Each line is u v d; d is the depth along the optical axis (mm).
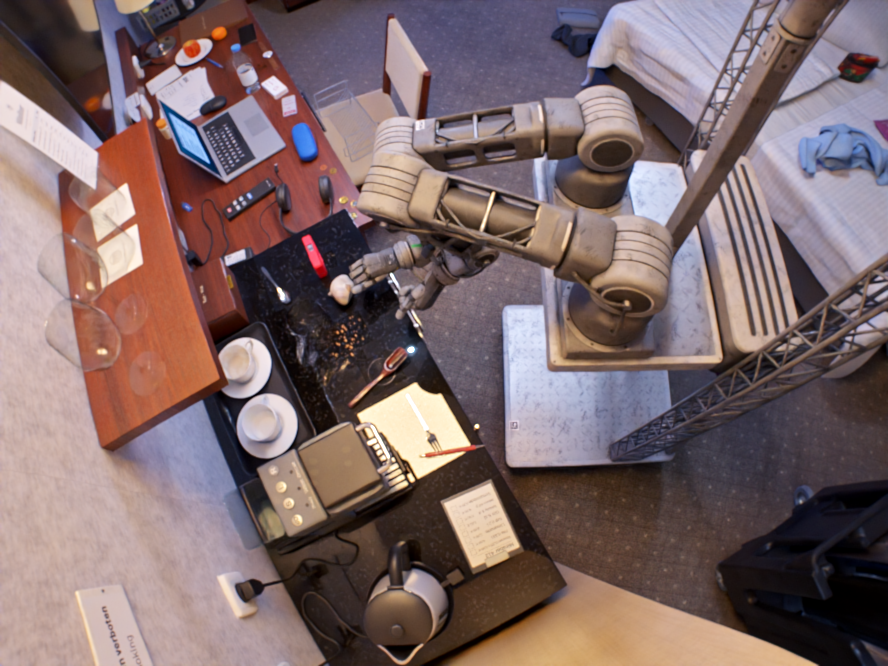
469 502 1055
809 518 1500
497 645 926
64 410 568
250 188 1501
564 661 642
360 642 955
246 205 1454
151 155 800
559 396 1821
